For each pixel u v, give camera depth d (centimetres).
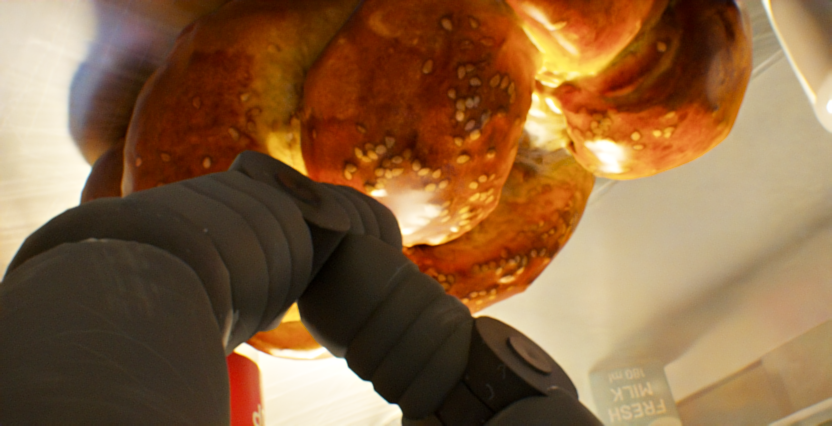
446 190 21.5
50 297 6.0
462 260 25.7
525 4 19.2
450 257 25.9
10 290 6.4
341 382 50.4
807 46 21.6
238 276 8.3
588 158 24.0
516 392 10.4
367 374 11.0
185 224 7.9
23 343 5.5
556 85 23.1
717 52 22.5
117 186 27.1
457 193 21.7
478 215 23.3
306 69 23.2
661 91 22.1
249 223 9.0
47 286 6.2
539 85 23.2
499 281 26.2
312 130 21.6
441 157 20.9
